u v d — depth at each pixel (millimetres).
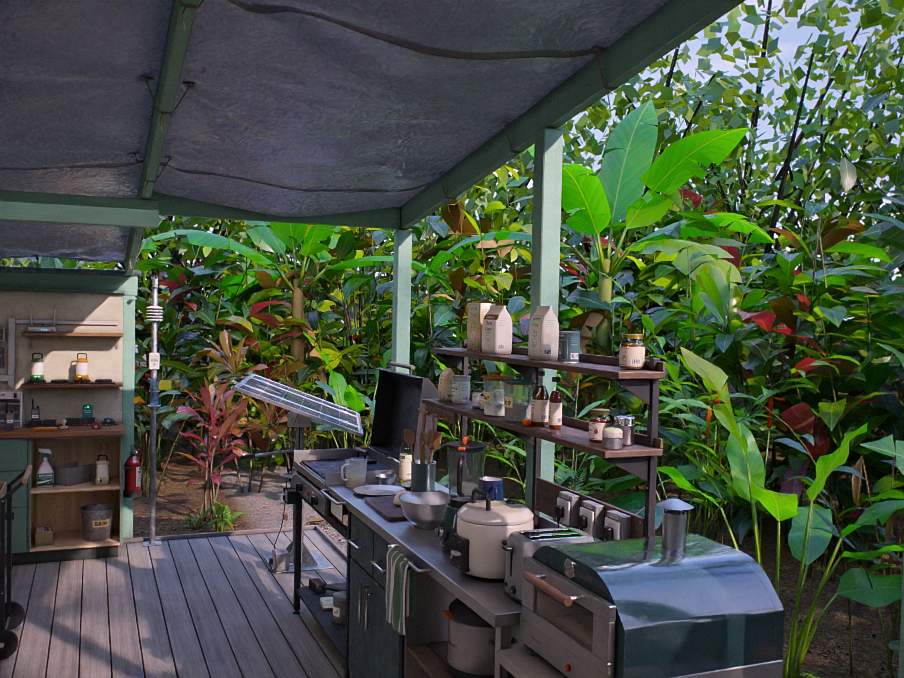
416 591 3343
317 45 2964
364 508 3847
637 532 2800
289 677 4209
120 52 3016
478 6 2764
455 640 3045
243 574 5817
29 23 2742
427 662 3175
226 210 4904
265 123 3600
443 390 4016
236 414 7787
